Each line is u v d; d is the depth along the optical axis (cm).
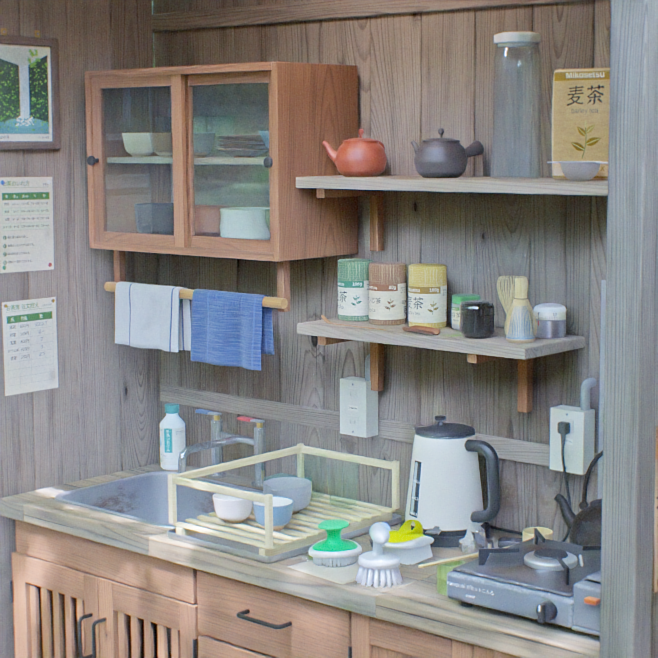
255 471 339.7
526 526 301.0
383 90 313.9
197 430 363.4
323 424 333.5
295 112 302.3
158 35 358.2
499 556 259.3
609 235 213.3
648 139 208.9
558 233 288.6
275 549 282.3
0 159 327.3
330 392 332.8
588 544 267.3
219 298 318.1
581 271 286.0
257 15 334.1
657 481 221.6
